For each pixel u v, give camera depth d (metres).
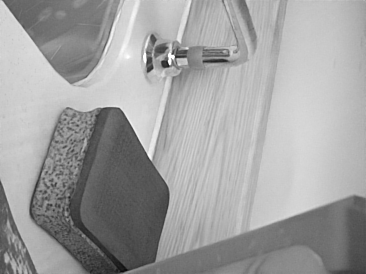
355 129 0.585
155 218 0.431
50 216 0.366
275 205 0.573
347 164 0.572
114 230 0.385
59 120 0.387
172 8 0.532
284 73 0.631
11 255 0.325
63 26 0.474
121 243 0.393
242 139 0.489
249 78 0.512
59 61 0.451
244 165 0.479
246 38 0.451
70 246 0.395
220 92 0.513
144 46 0.486
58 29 0.474
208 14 0.551
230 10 0.430
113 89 0.450
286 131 0.603
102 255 0.395
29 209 0.368
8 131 0.350
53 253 0.390
